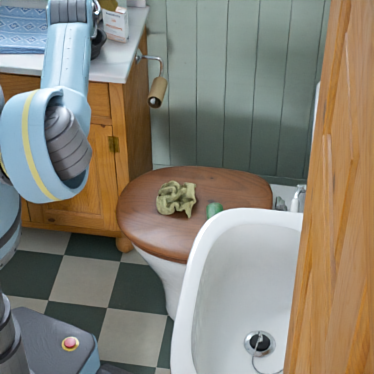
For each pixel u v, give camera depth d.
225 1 2.608
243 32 2.676
